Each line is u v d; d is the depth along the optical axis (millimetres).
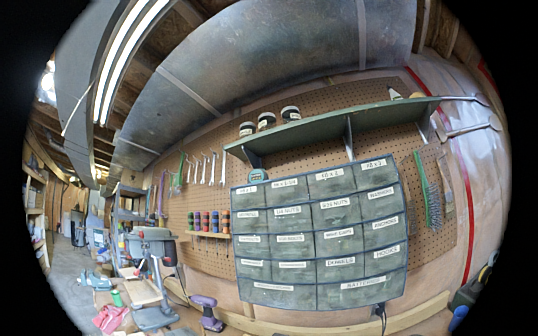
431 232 223
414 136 333
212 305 411
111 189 2397
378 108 309
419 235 251
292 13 277
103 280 271
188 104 686
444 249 158
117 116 867
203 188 727
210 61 461
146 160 1246
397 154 363
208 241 623
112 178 1609
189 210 741
